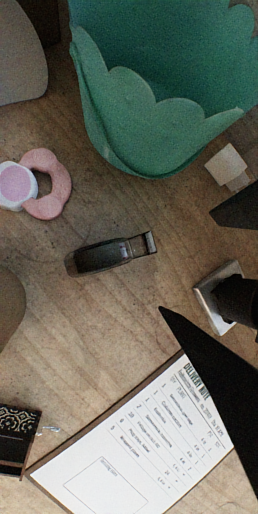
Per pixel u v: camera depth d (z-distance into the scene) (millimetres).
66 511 187
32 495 182
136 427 213
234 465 255
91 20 141
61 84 209
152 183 234
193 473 231
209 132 143
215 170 241
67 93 211
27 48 158
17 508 177
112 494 201
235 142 270
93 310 210
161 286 232
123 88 112
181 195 244
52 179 191
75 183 210
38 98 202
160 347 229
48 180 202
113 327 215
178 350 235
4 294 130
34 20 167
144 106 119
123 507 204
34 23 170
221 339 253
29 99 198
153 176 223
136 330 222
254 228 71
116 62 204
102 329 212
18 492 179
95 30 153
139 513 209
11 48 155
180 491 225
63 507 187
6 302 134
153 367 226
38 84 189
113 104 130
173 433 225
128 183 226
